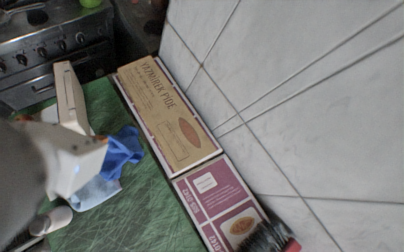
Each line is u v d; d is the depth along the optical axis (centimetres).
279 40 22.8
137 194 38.5
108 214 37.3
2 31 60.0
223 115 39.1
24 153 8.7
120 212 37.4
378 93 17.0
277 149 30.2
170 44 46.1
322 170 24.9
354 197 22.7
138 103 43.6
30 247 101.2
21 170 7.7
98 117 44.4
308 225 31.1
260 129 31.6
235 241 37.1
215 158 43.1
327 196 25.8
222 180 41.2
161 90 44.8
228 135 40.6
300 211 31.4
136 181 39.4
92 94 46.5
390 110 16.8
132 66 47.2
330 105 20.9
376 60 16.3
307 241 32.9
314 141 24.2
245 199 39.9
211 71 36.6
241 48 28.2
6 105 86.8
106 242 35.6
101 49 82.0
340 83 19.2
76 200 35.6
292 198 31.8
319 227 29.3
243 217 38.6
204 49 35.7
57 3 64.3
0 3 62.6
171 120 42.2
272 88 26.4
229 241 37.2
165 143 40.3
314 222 29.8
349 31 17.0
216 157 43.6
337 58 18.6
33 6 63.8
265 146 32.2
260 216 38.8
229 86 33.9
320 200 27.1
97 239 35.8
